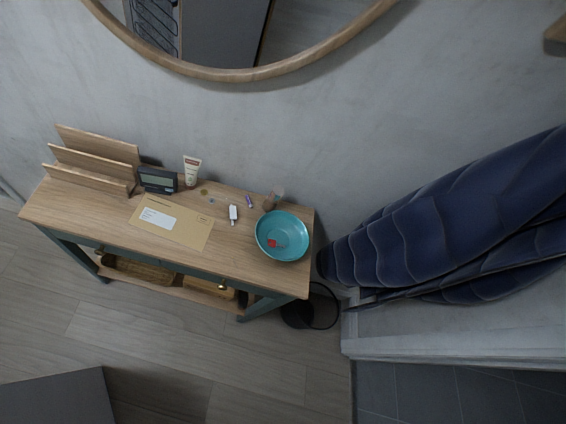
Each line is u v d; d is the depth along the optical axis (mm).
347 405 1248
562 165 392
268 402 1223
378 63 433
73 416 793
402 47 406
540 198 415
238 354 1305
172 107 620
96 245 777
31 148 943
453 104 458
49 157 966
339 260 838
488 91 427
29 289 1351
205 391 1220
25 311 1302
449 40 384
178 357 1273
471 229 490
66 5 479
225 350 1307
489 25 359
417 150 554
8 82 686
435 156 555
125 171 715
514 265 472
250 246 711
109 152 744
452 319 841
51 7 489
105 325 1308
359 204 752
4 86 703
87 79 613
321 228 913
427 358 910
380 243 672
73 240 794
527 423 1286
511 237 516
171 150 756
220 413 1186
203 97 575
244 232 729
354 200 742
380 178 647
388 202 714
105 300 1362
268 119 581
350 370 1317
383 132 538
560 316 598
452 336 811
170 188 743
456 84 430
